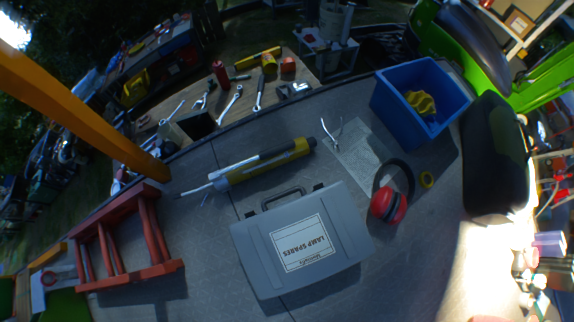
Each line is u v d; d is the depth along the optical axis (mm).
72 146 1240
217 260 475
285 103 646
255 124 629
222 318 404
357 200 540
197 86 938
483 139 442
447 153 595
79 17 877
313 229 407
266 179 563
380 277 455
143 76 1784
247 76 929
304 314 420
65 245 385
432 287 421
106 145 277
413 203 532
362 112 648
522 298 277
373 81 707
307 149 548
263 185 557
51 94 101
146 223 408
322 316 416
